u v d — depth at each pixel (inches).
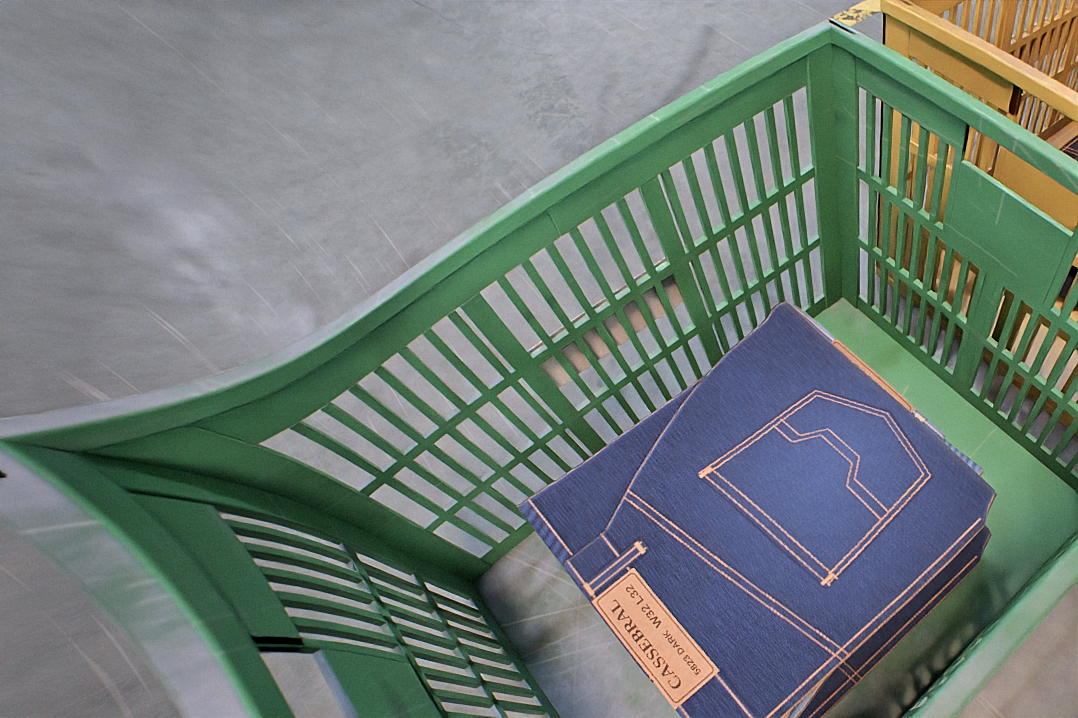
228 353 31.44
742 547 19.25
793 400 21.59
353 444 29.11
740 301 25.89
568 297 32.48
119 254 33.77
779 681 17.61
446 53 42.24
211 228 34.89
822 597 18.71
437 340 17.02
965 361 26.71
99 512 12.68
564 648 24.54
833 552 19.37
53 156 36.02
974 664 11.11
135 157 36.53
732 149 20.15
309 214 35.68
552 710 23.16
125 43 39.80
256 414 14.68
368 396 16.43
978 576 25.49
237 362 31.21
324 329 14.51
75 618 26.06
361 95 40.16
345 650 13.96
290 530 27.29
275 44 41.32
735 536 19.36
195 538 13.41
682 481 20.20
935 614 24.87
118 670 25.16
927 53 20.45
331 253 34.42
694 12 43.55
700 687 17.59
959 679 11.01
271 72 40.31
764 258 33.39
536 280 18.21
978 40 18.70
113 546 12.30
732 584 18.81
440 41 42.76
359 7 43.56
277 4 42.74
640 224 34.53
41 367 30.84
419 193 36.34
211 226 34.95
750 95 19.11
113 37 39.86
